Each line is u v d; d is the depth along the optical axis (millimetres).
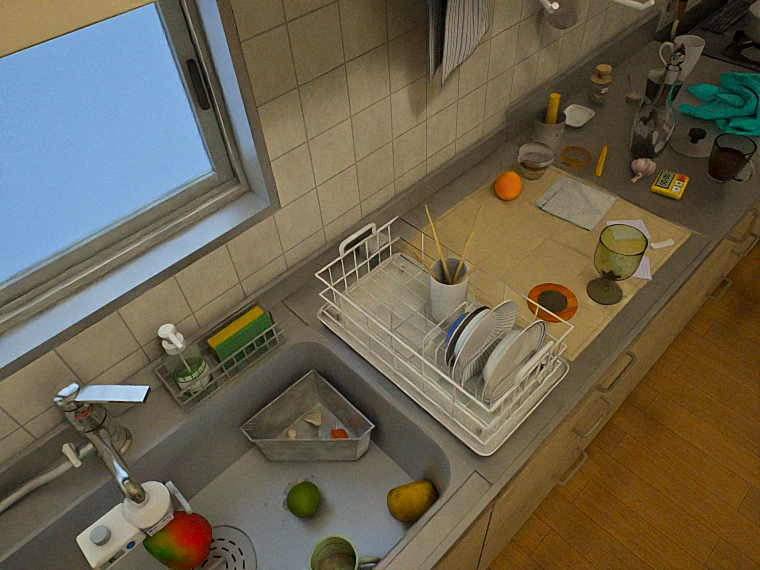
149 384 1037
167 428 1002
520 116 1498
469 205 1361
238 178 1072
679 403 1912
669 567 1576
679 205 1320
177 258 955
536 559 1609
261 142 946
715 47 1824
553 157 1352
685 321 1904
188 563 983
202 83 915
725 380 1961
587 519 1675
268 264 1117
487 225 1310
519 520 1469
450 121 1309
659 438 1832
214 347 1024
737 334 2087
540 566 1596
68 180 865
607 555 1606
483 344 1000
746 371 1981
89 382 951
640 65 1767
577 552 1615
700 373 1985
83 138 848
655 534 1636
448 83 1228
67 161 849
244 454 1170
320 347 1110
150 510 757
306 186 1079
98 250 953
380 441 1156
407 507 1023
